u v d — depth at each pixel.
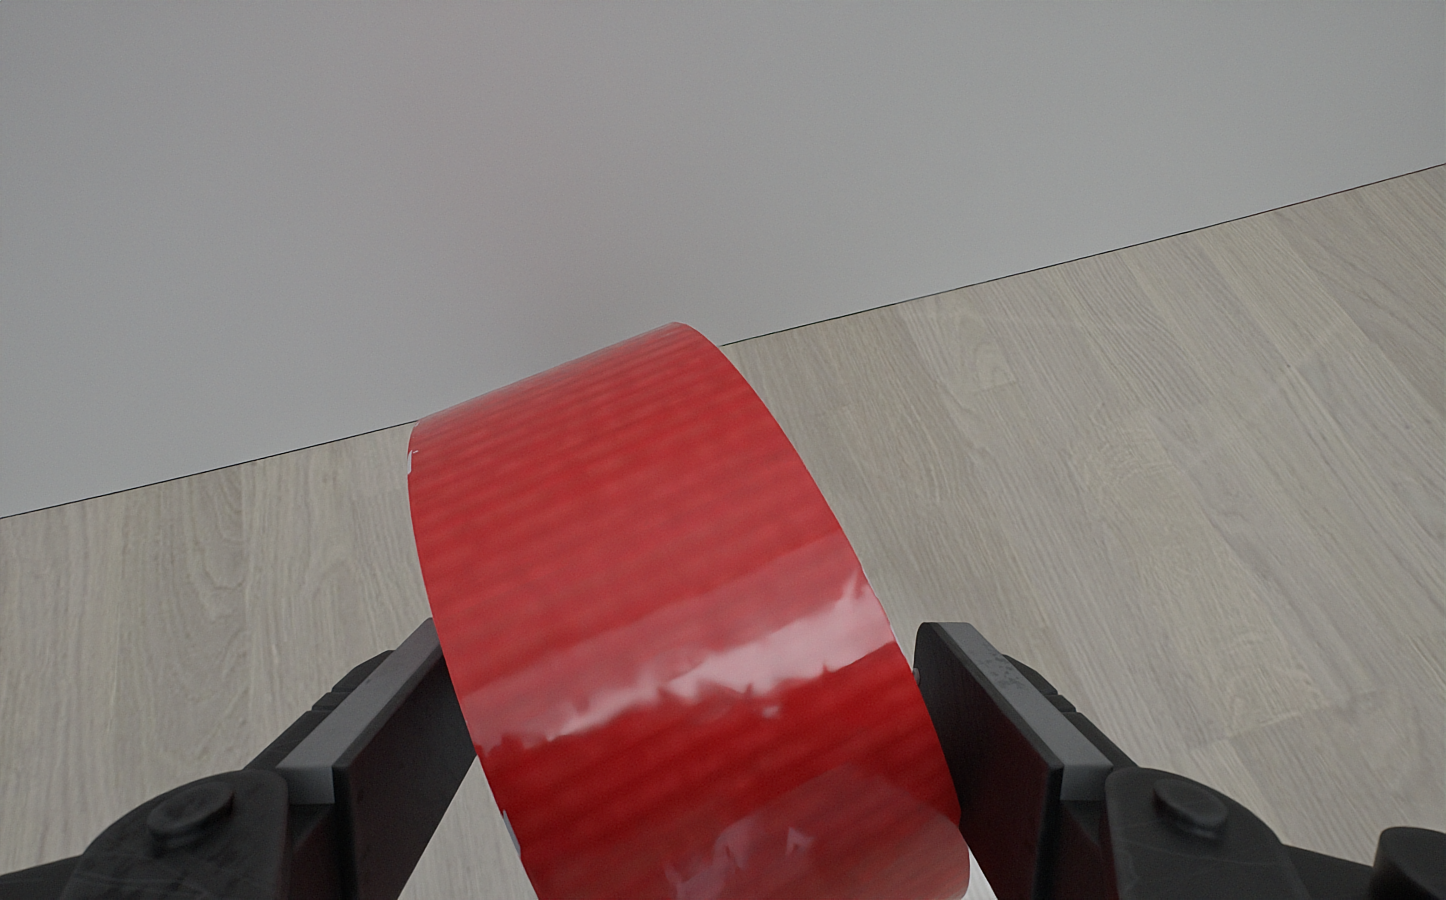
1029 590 0.207
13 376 0.155
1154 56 0.168
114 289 0.140
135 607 0.196
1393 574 0.212
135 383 0.167
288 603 0.198
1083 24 0.151
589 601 0.075
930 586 0.206
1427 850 0.053
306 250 0.144
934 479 0.220
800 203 0.178
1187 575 0.210
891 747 0.077
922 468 0.221
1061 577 0.208
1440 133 0.254
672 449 0.085
